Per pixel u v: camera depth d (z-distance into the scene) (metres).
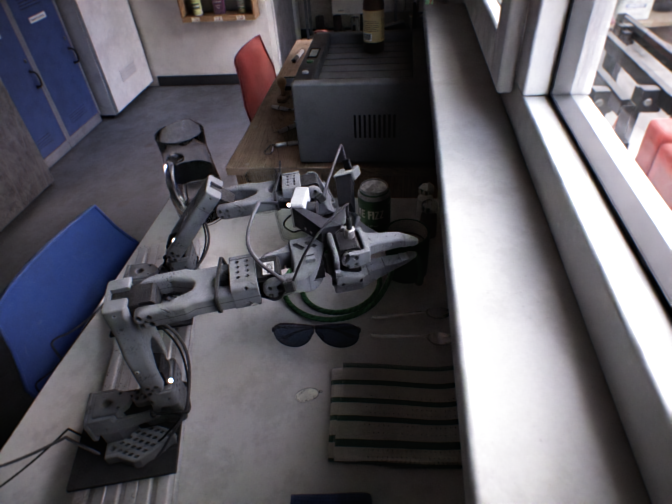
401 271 0.866
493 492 0.268
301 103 1.137
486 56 0.664
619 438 0.287
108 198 2.570
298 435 0.672
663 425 0.246
